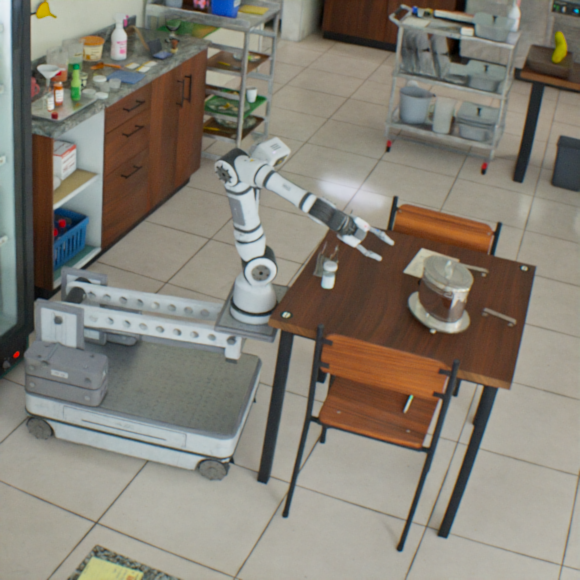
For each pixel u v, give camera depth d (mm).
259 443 3453
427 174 5774
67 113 4097
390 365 2683
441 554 2887
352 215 2762
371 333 2854
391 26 8037
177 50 4972
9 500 3138
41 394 3336
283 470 3311
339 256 3303
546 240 4981
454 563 2844
